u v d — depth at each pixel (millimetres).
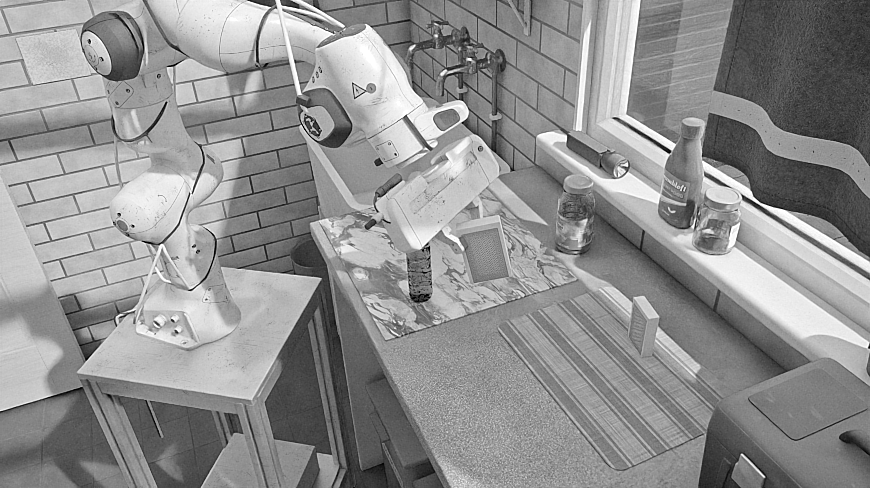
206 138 2360
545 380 1195
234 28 984
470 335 1298
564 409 1141
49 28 2010
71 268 2406
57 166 2214
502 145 2005
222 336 1491
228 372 1406
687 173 1244
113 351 1471
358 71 851
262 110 2387
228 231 2573
